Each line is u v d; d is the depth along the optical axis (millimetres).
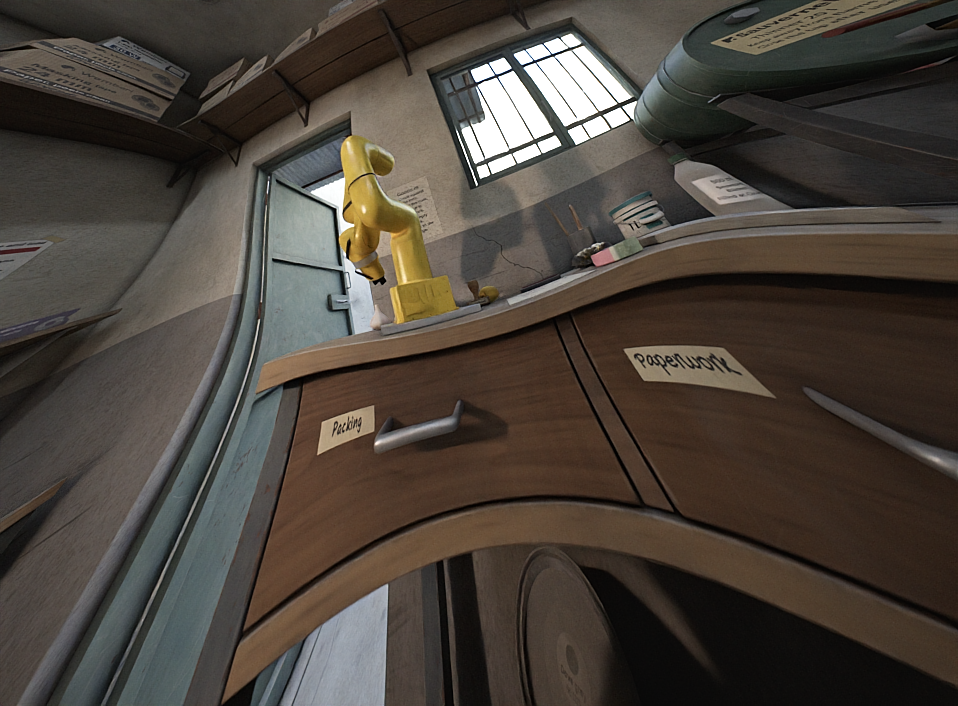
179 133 1568
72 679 831
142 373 1102
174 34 1688
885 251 248
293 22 1868
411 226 586
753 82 540
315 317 1537
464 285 866
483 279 857
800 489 226
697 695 514
